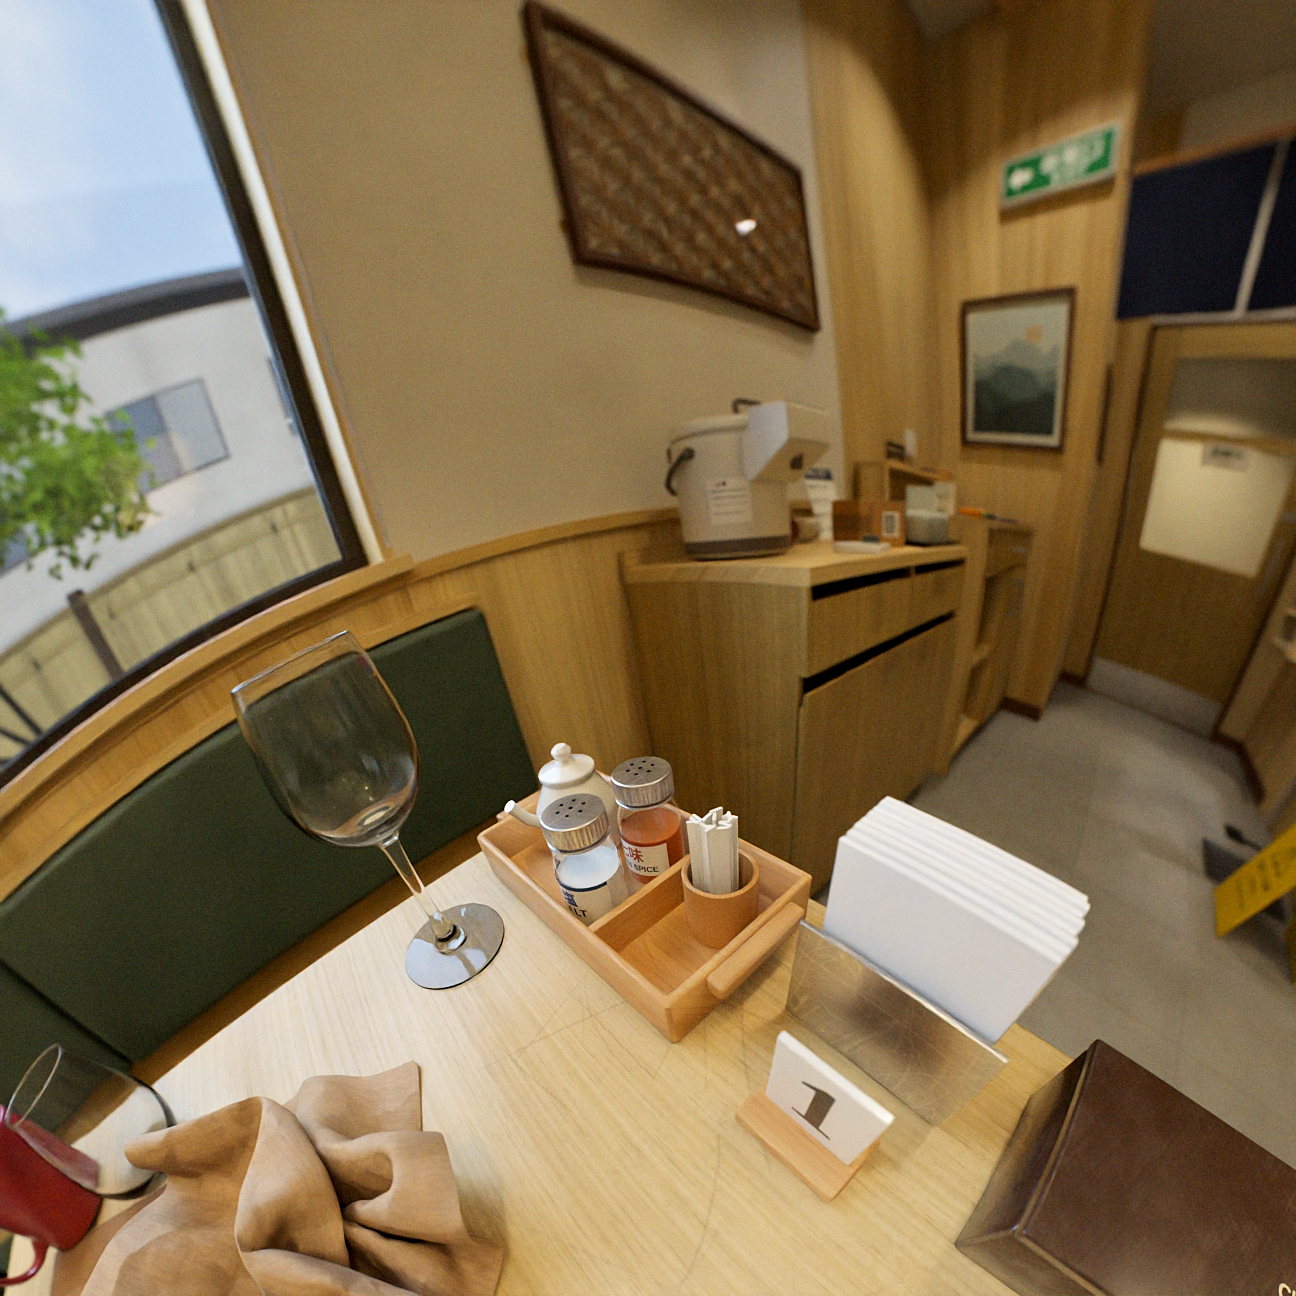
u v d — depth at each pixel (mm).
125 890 462
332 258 237
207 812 515
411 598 631
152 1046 563
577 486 684
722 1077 219
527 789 877
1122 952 848
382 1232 162
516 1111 224
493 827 350
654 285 477
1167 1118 95
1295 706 785
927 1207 151
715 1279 152
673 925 289
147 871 479
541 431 585
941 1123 168
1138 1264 70
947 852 133
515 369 489
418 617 610
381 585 585
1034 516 1185
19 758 363
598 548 782
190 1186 168
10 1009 358
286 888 649
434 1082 243
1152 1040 672
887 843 143
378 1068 255
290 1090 250
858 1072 204
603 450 666
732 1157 189
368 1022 283
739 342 640
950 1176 157
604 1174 194
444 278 330
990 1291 117
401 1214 147
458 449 532
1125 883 989
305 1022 292
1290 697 823
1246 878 704
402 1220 147
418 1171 156
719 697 859
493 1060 249
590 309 468
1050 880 117
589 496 709
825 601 614
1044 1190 100
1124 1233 78
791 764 817
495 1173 201
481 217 280
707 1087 216
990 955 120
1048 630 1449
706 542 697
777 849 987
